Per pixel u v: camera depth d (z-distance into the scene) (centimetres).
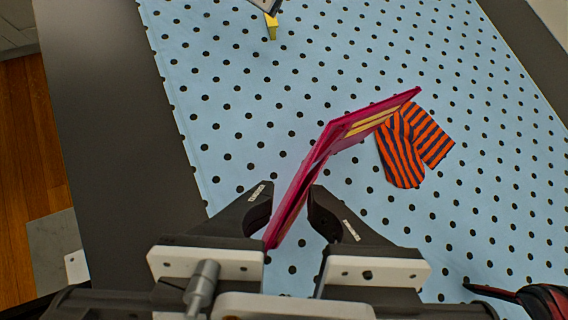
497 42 39.6
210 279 7.1
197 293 6.6
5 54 101.8
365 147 30.0
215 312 6.2
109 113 26.3
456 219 29.2
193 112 27.8
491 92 36.1
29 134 97.2
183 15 31.3
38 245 48.8
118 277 22.2
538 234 30.5
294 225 26.0
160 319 7.4
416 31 37.2
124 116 26.5
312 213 13.8
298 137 29.0
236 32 31.8
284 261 24.8
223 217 11.0
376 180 29.0
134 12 30.4
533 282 28.5
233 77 29.9
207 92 28.7
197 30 31.0
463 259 27.9
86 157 24.6
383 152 28.9
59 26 28.2
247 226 12.1
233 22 32.2
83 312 7.2
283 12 34.0
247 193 13.2
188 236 8.4
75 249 49.7
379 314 8.3
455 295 26.6
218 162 26.6
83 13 29.2
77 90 26.4
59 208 91.5
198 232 9.8
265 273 24.2
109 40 28.7
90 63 27.5
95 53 28.0
